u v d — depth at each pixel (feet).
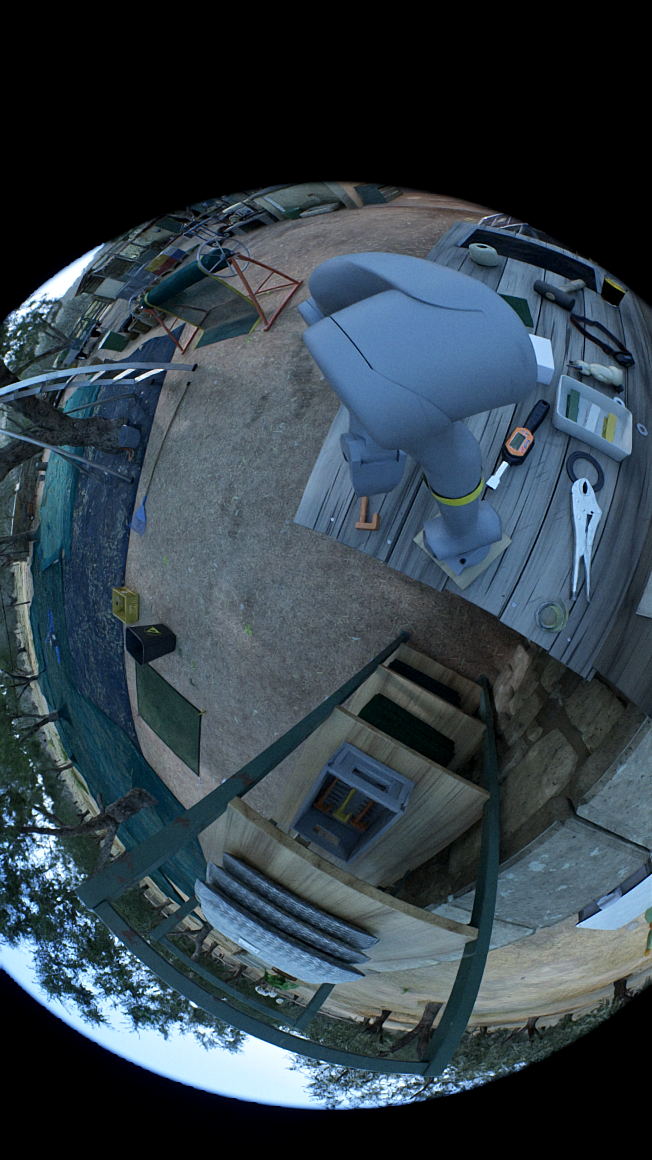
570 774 1.278
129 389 6.998
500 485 1.383
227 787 1.223
